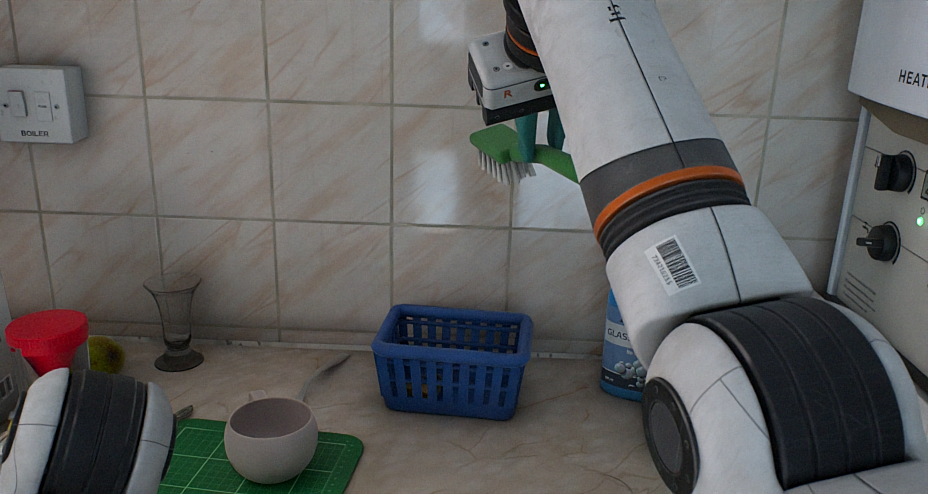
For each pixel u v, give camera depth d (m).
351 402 0.926
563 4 0.426
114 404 0.394
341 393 0.945
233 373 0.986
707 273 0.341
